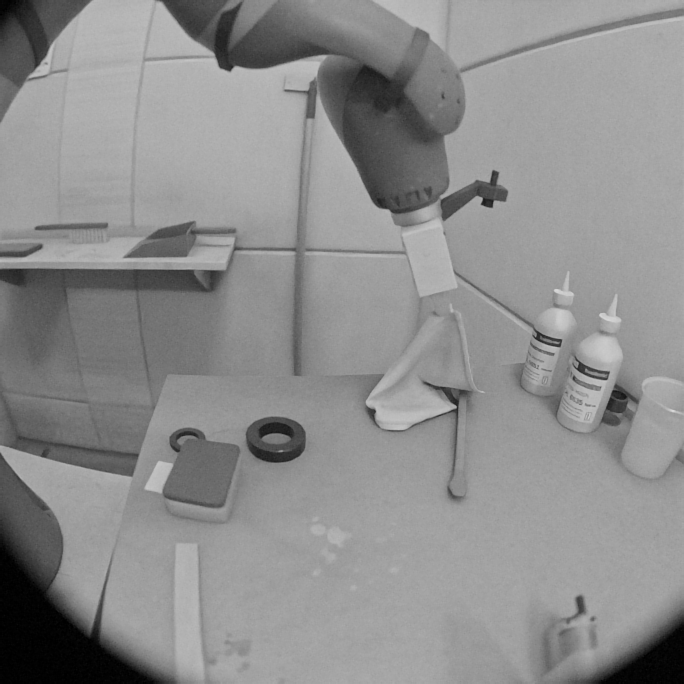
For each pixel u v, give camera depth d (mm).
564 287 592
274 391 574
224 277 1288
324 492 391
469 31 1059
